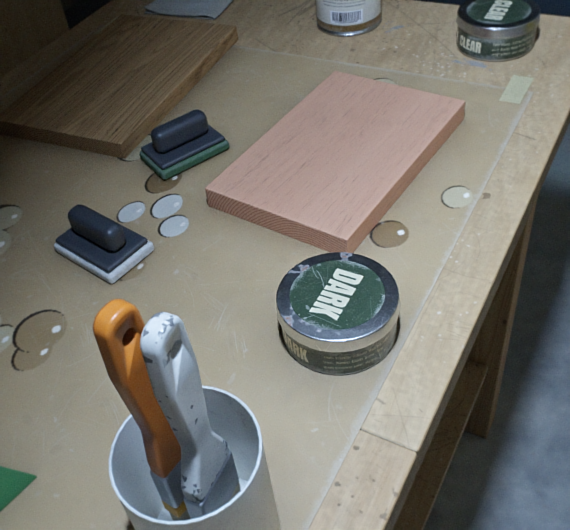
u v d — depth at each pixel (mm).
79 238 702
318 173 718
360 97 811
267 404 552
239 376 575
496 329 1249
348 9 947
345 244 646
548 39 901
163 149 781
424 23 974
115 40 1008
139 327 343
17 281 693
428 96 795
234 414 442
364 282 571
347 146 745
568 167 2082
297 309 559
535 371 1585
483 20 863
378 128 762
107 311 330
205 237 705
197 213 734
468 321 587
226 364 585
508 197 692
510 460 1438
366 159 725
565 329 1658
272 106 867
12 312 662
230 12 1079
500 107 804
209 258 682
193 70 917
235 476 436
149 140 847
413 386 548
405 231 675
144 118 844
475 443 1476
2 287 689
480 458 1450
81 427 558
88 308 653
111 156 832
